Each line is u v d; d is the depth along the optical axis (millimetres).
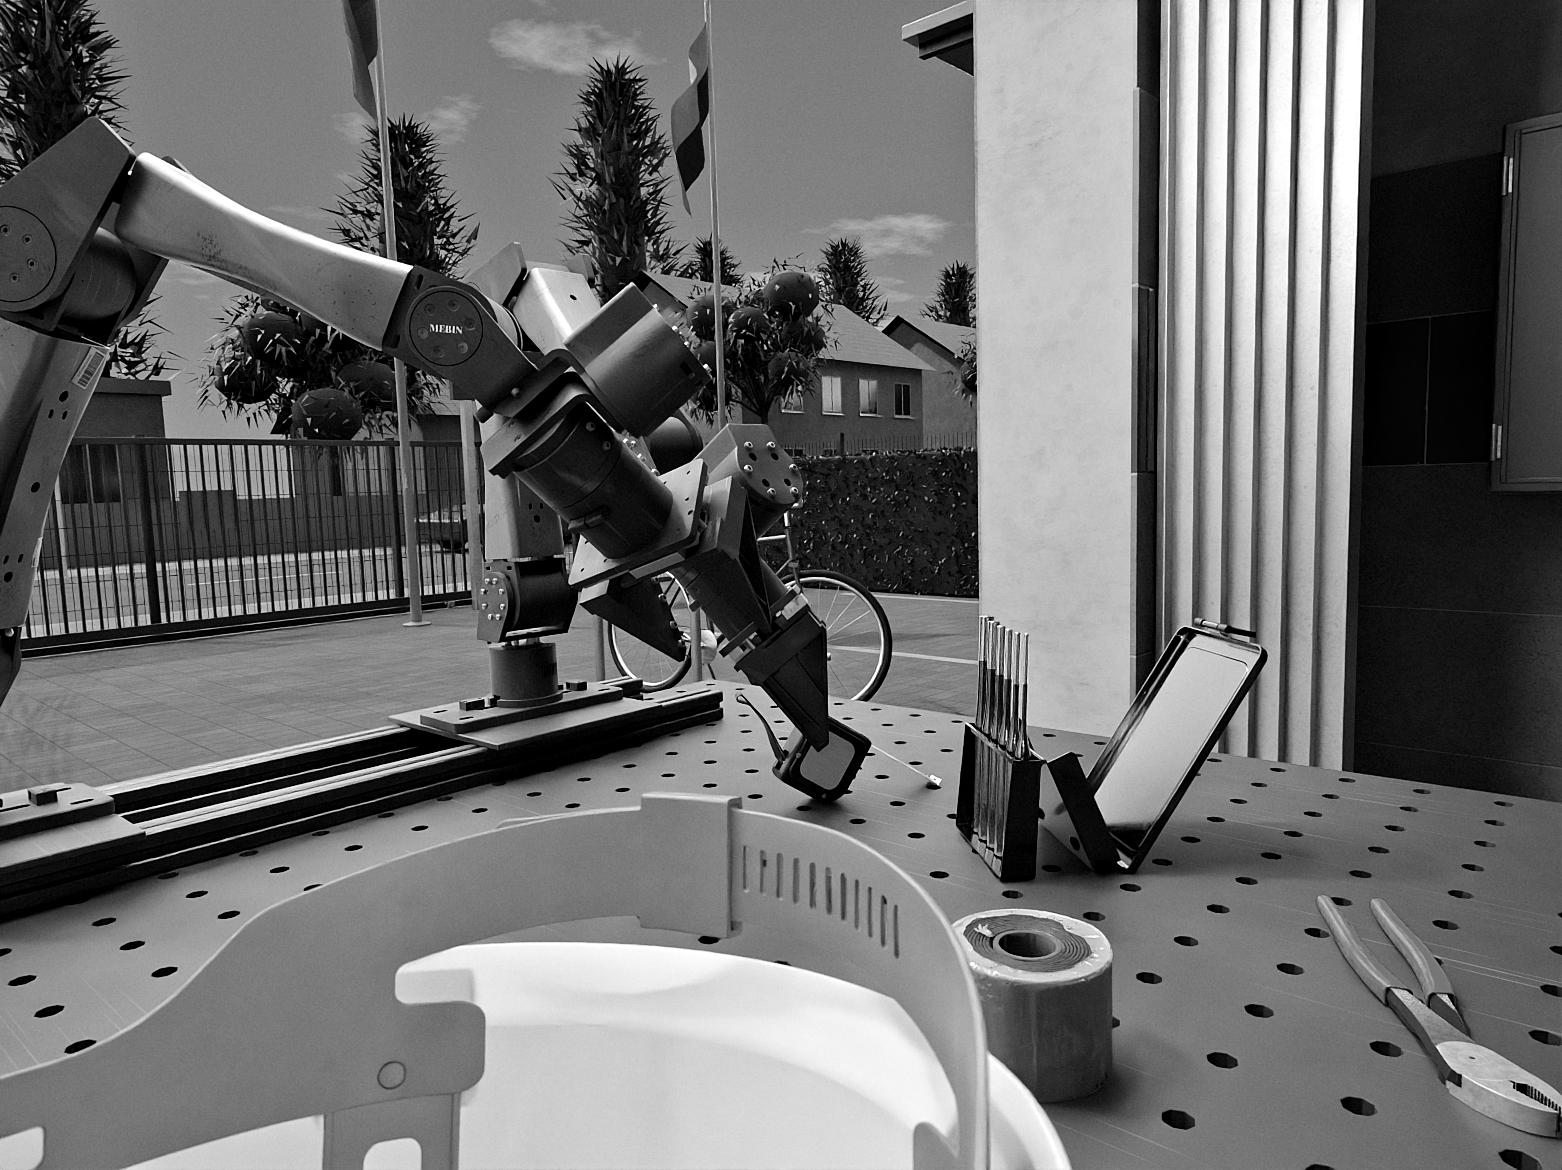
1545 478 1746
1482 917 560
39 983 534
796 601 770
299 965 242
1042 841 697
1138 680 1687
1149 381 1663
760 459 732
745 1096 243
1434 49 2021
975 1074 153
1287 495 1555
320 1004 244
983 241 1789
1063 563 1745
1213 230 1599
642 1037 257
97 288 613
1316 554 1527
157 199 585
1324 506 1529
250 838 730
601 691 1029
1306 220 1509
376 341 594
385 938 252
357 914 249
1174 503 1681
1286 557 1566
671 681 5132
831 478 9966
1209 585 1656
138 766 4110
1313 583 1523
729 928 247
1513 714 2035
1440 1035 427
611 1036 259
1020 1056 405
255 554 8200
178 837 694
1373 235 2119
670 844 255
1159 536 1704
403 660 6558
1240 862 649
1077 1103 405
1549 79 1906
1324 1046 440
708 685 1291
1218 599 1648
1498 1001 472
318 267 588
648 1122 253
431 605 9430
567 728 920
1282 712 1589
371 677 5975
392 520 9165
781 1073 237
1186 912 578
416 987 263
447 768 847
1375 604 2182
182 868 696
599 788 853
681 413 831
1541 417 1744
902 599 9085
